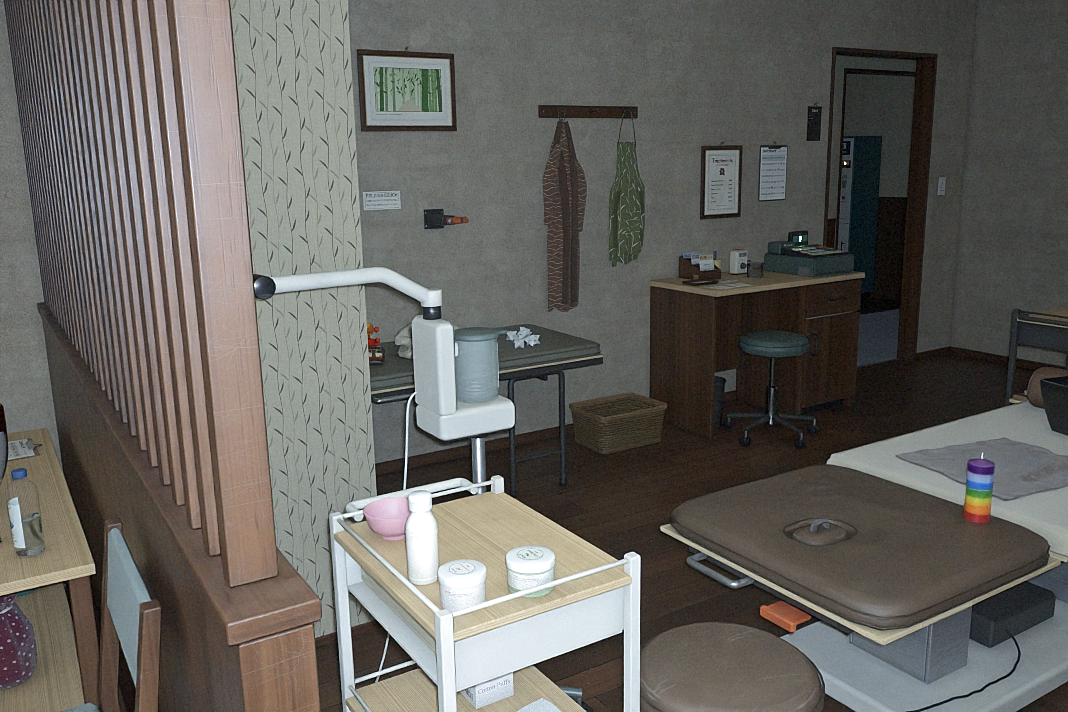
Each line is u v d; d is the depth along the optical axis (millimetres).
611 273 4774
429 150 4107
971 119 6154
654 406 4712
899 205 8709
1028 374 5896
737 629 1777
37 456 2831
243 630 1013
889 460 2638
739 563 2116
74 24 1627
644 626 2841
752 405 5295
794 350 4468
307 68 2371
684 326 4728
